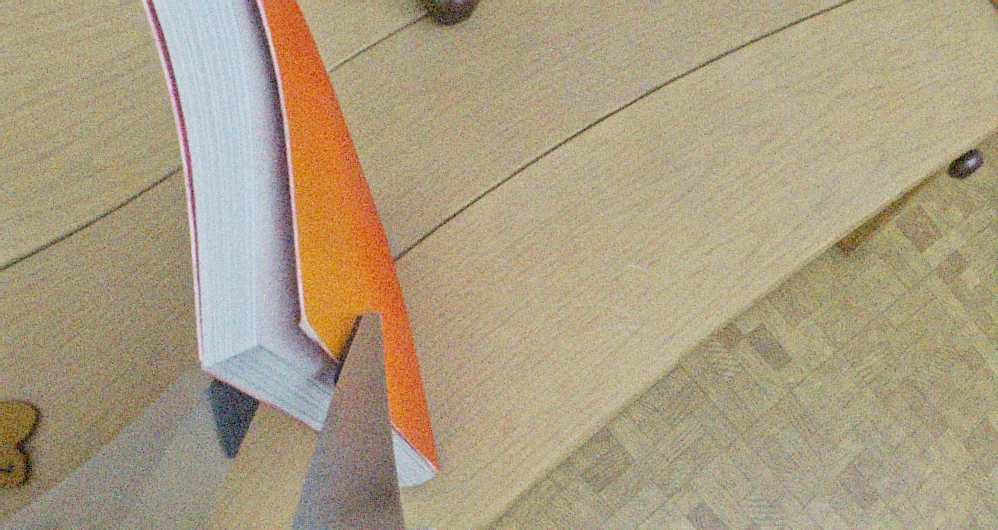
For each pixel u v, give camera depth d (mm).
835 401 1189
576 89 331
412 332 302
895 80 394
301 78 125
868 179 382
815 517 1167
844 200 376
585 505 1053
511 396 317
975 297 1294
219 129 101
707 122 353
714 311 349
